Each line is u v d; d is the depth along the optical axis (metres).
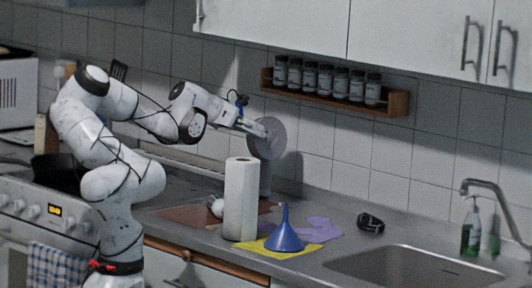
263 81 4.151
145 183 3.398
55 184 4.203
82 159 3.432
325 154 4.122
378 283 3.739
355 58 3.552
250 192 3.656
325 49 3.621
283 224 3.629
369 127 3.989
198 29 3.953
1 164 4.427
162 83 4.601
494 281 3.557
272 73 4.175
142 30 4.640
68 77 4.670
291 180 4.231
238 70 4.340
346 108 3.927
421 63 3.405
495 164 3.696
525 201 3.643
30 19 5.069
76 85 3.541
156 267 3.827
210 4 3.906
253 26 3.797
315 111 4.130
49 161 4.394
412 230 3.913
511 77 3.226
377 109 3.879
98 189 3.302
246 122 3.876
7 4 5.156
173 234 3.738
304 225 3.895
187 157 4.567
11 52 5.051
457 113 3.763
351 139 4.043
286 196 4.227
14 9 5.130
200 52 4.453
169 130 3.861
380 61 3.495
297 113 4.183
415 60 3.417
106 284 3.382
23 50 5.025
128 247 3.394
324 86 4.009
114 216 3.357
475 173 3.745
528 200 3.636
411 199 3.911
